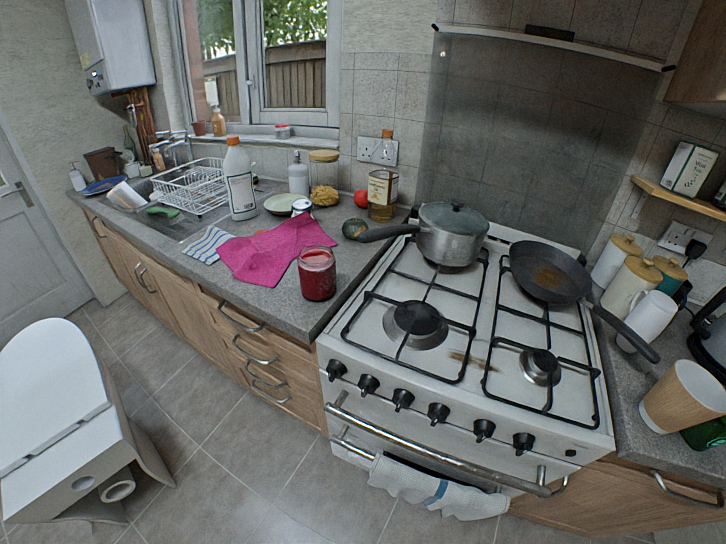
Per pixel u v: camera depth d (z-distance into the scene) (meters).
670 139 0.441
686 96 0.338
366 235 0.521
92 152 1.186
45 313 1.335
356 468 1.003
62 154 1.100
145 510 0.730
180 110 1.306
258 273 0.611
